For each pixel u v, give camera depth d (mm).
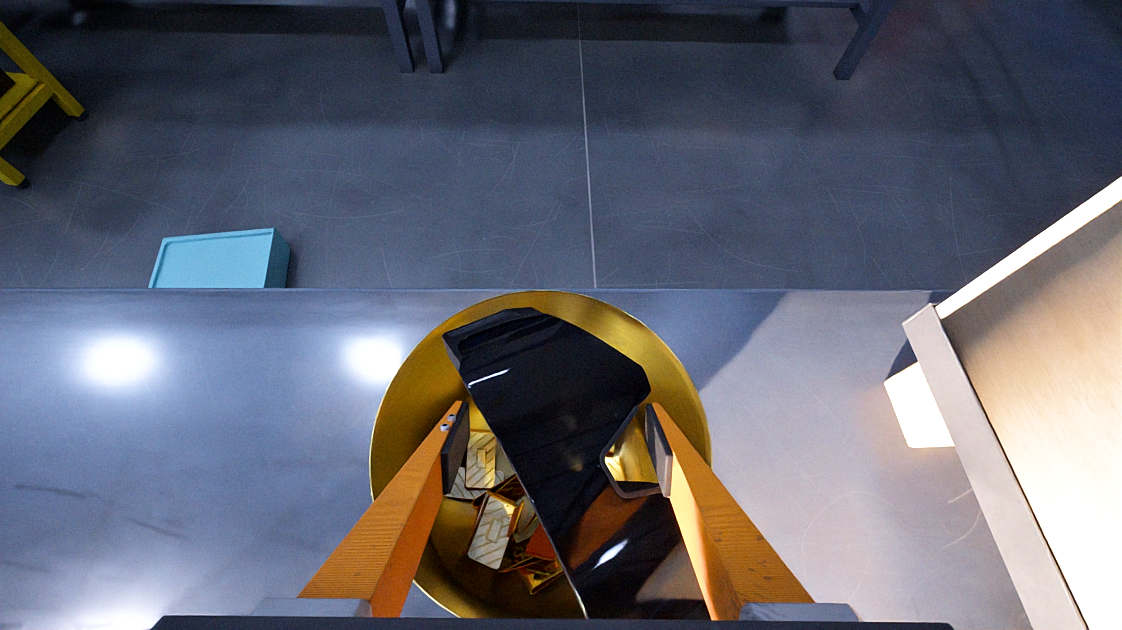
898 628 60
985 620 418
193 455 465
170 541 429
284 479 457
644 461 433
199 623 60
